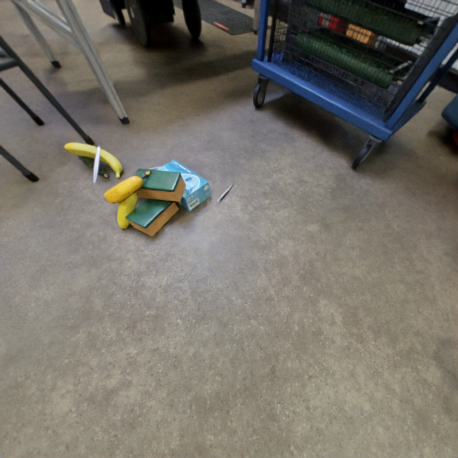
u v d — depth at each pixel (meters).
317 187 0.663
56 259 0.435
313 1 0.587
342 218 0.607
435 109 1.115
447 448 0.359
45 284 0.407
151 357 0.369
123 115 0.677
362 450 0.342
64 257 0.440
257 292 0.457
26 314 0.377
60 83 0.768
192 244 0.497
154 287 0.433
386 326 0.457
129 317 0.397
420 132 0.954
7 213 0.474
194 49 1.094
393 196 0.691
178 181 0.457
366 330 0.446
